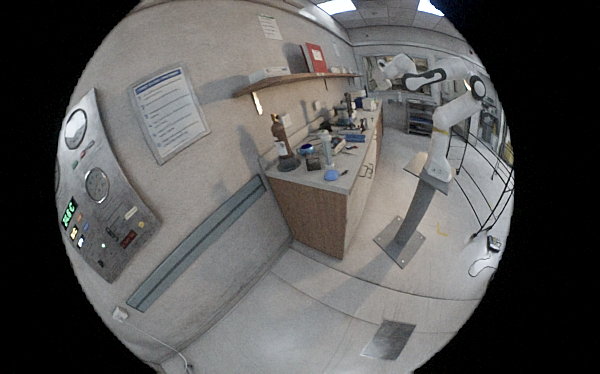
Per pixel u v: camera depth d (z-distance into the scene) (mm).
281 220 1276
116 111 247
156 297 419
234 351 545
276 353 536
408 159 1894
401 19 734
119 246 291
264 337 682
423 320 313
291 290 1036
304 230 1192
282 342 627
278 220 1243
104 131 209
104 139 216
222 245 837
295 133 1169
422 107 2092
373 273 917
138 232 390
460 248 523
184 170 599
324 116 1507
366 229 1299
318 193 782
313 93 1304
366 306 707
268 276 1203
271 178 994
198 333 628
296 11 757
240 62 663
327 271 1097
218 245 813
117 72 160
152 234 451
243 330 748
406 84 378
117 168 297
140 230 400
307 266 1198
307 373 321
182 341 463
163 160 497
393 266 876
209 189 725
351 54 2244
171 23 230
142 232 408
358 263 1052
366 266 997
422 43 954
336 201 729
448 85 1665
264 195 1060
